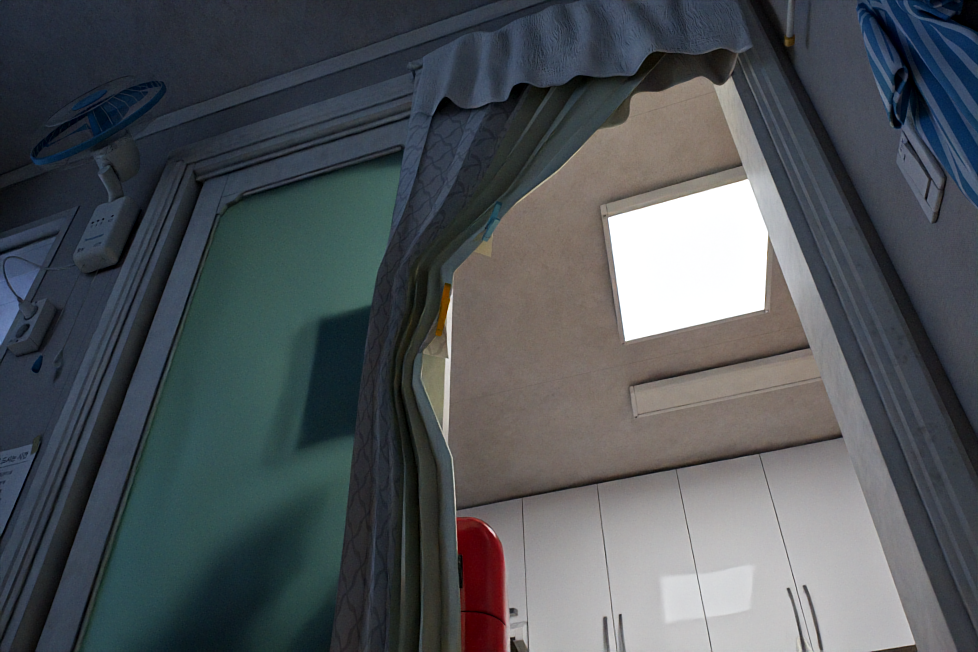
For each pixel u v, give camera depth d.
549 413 3.184
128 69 2.059
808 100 1.373
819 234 1.160
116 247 1.771
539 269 2.601
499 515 3.599
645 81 1.502
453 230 1.375
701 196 2.321
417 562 0.996
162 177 1.938
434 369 1.291
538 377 3.015
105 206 1.854
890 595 2.851
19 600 1.227
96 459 1.434
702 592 3.087
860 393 0.985
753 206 2.352
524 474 3.511
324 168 1.820
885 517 0.947
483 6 1.948
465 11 1.962
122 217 1.813
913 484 0.891
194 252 1.758
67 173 2.196
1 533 1.340
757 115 1.386
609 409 3.170
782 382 2.984
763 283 2.586
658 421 3.233
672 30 1.485
